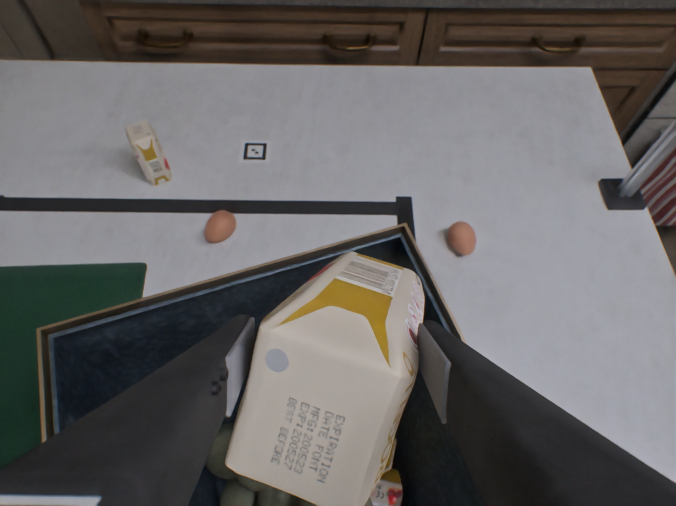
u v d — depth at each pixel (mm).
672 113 1227
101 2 995
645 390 666
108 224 783
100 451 62
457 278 746
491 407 80
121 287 724
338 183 834
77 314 701
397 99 939
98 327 365
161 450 65
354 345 107
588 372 677
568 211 814
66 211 793
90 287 723
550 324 712
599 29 1062
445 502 436
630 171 789
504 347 693
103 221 785
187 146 868
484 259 764
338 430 109
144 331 388
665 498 56
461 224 746
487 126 908
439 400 106
